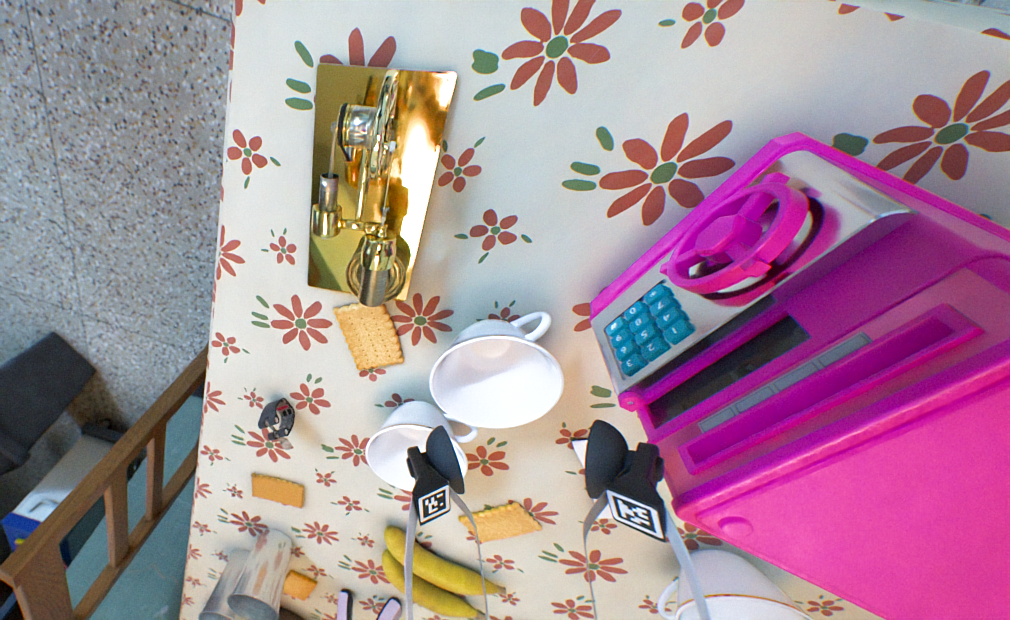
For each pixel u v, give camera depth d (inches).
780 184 9.70
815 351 8.51
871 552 8.56
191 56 41.43
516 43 11.62
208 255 53.08
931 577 8.56
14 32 44.48
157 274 56.72
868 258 8.55
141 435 30.81
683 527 19.51
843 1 10.21
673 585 20.46
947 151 11.16
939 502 7.70
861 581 8.99
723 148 11.92
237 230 16.45
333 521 26.09
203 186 48.17
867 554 8.60
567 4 11.05
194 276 55.42
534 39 11.50
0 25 44.47
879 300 8.08
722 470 8.88
